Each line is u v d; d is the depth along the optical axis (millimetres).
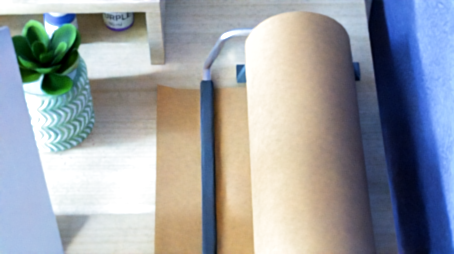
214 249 1006
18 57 1037
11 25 1187
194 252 1015
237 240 1021
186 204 1046
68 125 1060
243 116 1108
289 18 1037
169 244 1016
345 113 983
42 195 929
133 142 1093
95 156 1083
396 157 1166
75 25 1148
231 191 1054
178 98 1122
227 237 1024
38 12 1081
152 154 1084
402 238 1139
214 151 1075
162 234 1019
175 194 1051
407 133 1098
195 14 1197
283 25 1033
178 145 1087
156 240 1013
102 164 1077
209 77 1129
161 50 1132
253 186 970
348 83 1013
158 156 1070
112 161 1079
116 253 1017
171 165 1070
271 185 940
